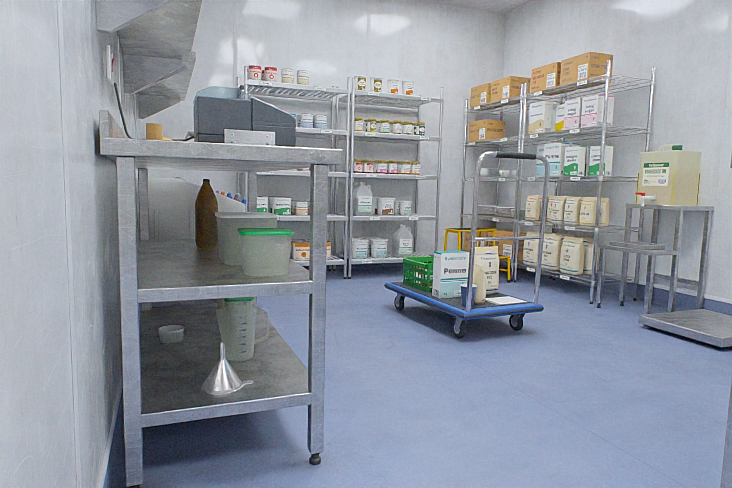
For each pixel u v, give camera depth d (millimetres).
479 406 1905
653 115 3734
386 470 1459
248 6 4367
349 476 1425
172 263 1662
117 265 1678
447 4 5042
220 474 1420
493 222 5527
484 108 5080
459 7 5093
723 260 3286
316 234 1400
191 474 1416
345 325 2971
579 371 2302
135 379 1270
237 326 2102
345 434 1666
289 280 1414
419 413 1834
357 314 3233
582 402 1963
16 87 545
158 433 1643
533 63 4924
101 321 1229
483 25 5216
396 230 5113
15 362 521
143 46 1995
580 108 3802
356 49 4756
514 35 5179
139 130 3554
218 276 1449
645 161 3735
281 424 1724
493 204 5502
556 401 1967
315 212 1392
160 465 1458
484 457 1543
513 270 4518
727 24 3235
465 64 5190
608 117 3685
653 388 2121
